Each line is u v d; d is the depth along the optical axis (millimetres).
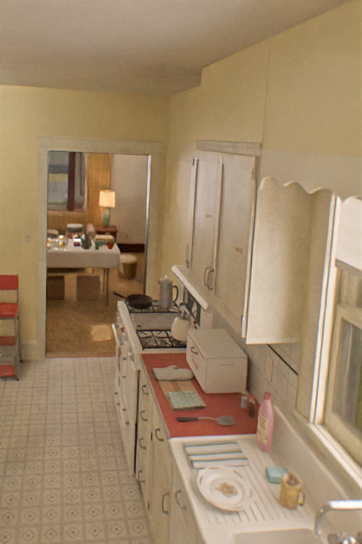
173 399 2631
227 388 2759
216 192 2603
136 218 10117
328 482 1883
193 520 1874
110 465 3596
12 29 2129
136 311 3998
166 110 5044
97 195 9784
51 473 3477
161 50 2452
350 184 1435
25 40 2372
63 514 3110
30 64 3211
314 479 1985
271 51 1999
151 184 5115
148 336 3505
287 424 2226
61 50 2605
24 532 2954
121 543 2913
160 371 2912
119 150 5009
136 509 3185
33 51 2685
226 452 2234
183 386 2809
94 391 4619
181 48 2370
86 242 6785
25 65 3273
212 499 1918
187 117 4324
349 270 1895
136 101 4984
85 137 4958
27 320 5145
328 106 1566
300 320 2228
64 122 4904
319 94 1622
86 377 4877
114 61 2894
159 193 5162
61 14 1815
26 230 5005
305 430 2161
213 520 1843
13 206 4949
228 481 2046
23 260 5045
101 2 1623
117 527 3030
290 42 1834
